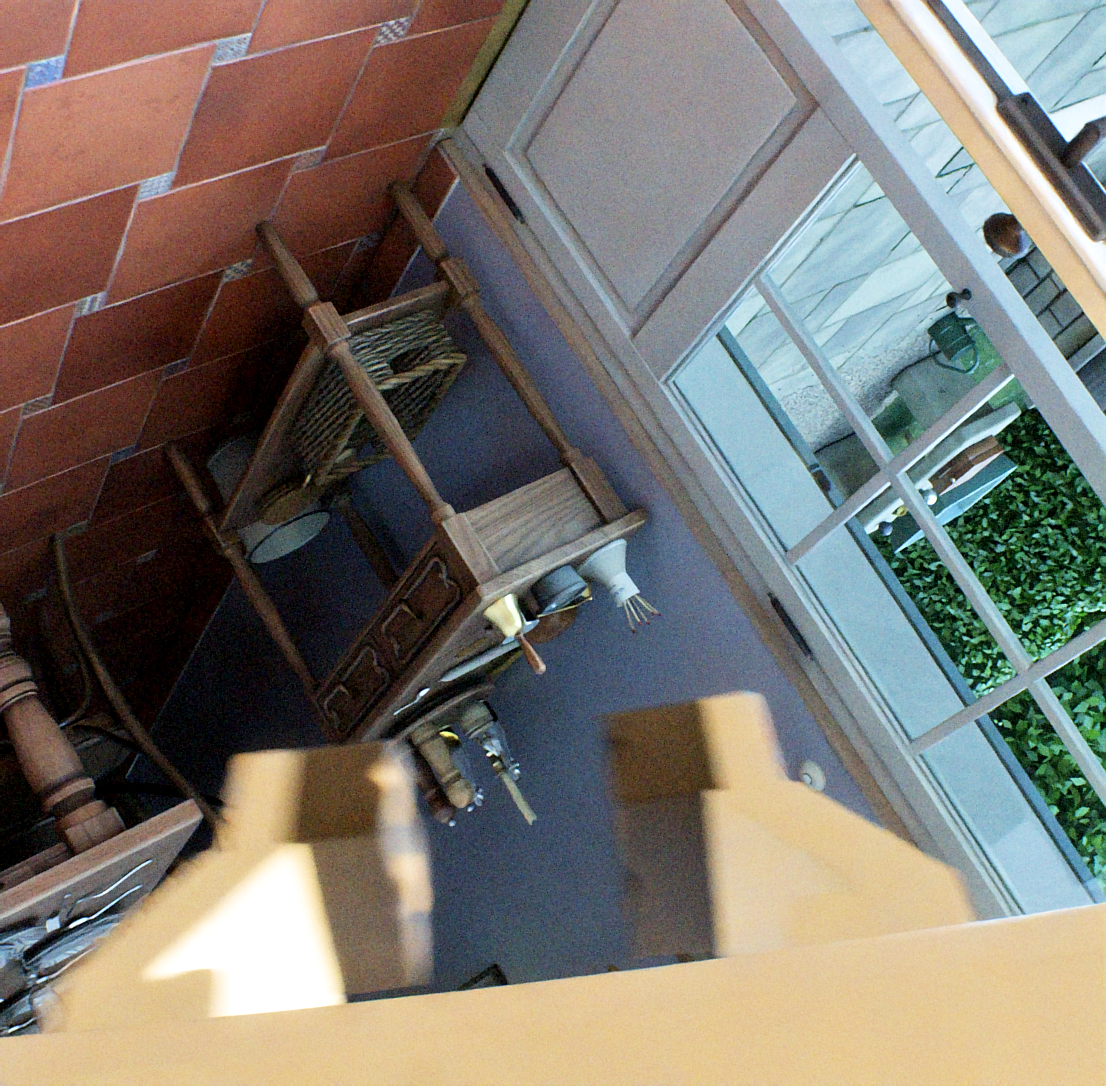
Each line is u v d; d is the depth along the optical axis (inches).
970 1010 4.22
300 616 171.23
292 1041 4.42
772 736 119.68
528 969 161.46
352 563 158.46
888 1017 4.24
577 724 138.72
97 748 146.72
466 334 130.56
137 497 153.14
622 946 146.30
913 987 4.32
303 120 110.42
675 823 5.86
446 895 169.12
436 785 136.27
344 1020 4.50
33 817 159.71
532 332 124.00
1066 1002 4.20
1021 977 4.30
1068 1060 4.03
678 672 125.49
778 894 5.61
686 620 122.46
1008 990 4.26
